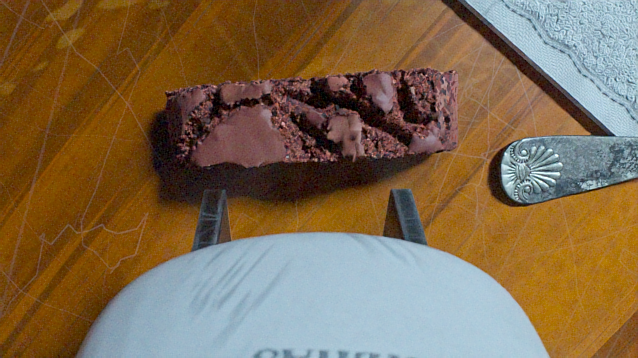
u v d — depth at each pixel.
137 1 0.154
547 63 0.149
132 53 0.156
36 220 0.162
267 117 0.126
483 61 0.154
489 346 0.059
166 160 0.159
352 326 0.056
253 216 0.161
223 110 0.131
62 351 0.167
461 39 0.153
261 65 0.155
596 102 0.150
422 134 0.129
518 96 0.154
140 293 0.066
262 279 0.061
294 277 0.061
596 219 0.158
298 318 0.056
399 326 0.057
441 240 0.160
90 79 0.157
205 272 0.065
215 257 0.067
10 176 0.161
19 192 0.162
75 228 0.162
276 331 0.055
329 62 0.155
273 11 0.153
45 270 0.164
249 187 0.160
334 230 0.160
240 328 0.056
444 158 0.157
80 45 0.156
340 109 0.126
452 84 0.137
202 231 0.089
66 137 0.159
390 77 0.123
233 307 0.058
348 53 0.154
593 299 0.161
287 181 0.159
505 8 0.148
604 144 0.151
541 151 0.153
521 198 0.155
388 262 0.066
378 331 0.056
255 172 0.159
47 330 0.167
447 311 0.061
